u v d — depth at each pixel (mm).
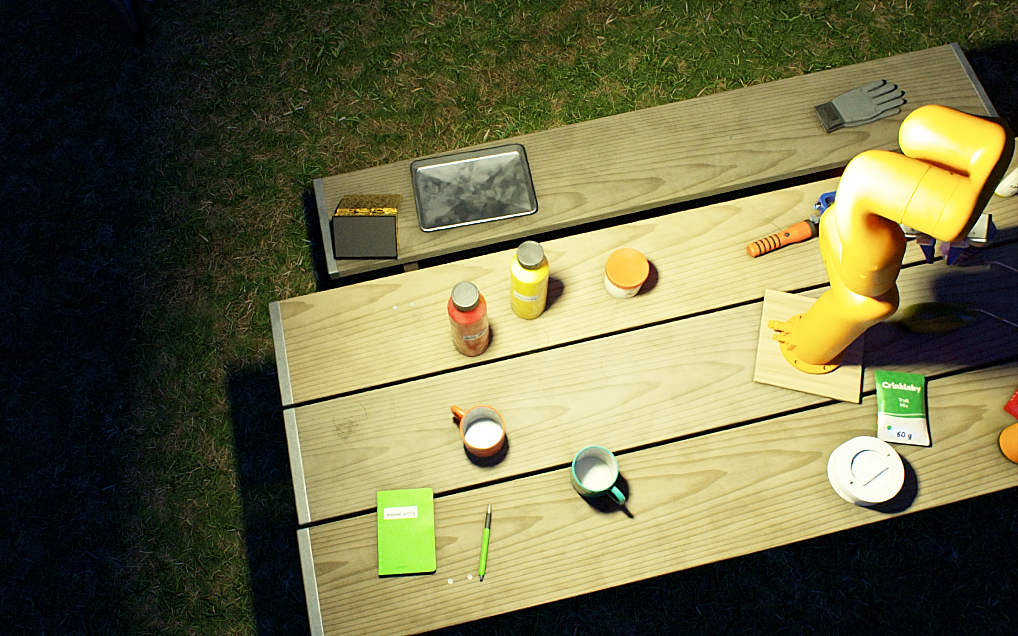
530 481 1535
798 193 1741
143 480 2295
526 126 2708
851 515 1487
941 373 1582
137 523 2267
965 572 2129
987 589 2093
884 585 2126
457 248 2067
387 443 1573
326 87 2801
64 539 2258
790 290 1660
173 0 2978
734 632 2099
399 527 1501
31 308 2531
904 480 1506
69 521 2260
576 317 1655
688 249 1702
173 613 2172
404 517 1507
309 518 1524
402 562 1478
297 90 2785
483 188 2104
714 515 1497
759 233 1709
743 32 2817
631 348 1626
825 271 1671
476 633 2124
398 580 1477
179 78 2842
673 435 1556
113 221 2636
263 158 2703
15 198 2685
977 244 1568
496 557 1485
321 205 2109
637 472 1533
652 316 1649
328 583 1480
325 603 1467
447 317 1667
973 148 1079
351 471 1555
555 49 2822
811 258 1683
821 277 1666
